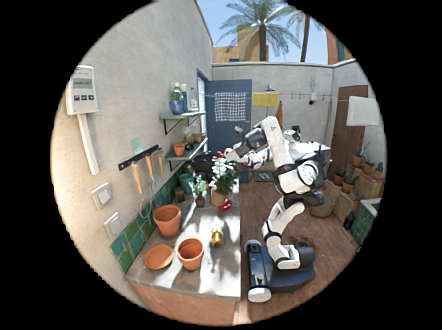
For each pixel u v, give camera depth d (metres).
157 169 0.979
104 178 0.551
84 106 0.418
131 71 0.682
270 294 1.074
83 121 0.436
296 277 1.171
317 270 1.339
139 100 0.767
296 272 1.218
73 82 0.358
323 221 2.024
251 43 8.098
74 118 0.413
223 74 3.125
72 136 0.410
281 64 2.904
